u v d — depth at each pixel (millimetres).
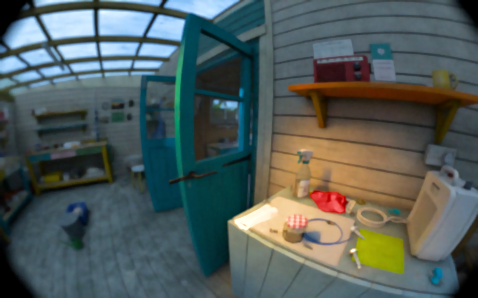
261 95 901
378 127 491
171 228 1382
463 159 192
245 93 908
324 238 363
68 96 1646
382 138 484
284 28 697
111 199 1709
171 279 732
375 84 341
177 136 593
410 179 394
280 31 721
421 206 250
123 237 1059
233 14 956
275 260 347
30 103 971
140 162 2480
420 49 253
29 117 1013
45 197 1087
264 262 380
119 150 2710
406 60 324
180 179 594
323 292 230
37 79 815
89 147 1834
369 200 536
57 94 1439
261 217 500
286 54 737
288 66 747
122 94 2533
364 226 377
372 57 432
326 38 558
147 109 1417
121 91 2499
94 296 302
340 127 619
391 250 230
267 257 368
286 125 825
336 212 493
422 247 150
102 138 2390
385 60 394
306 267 274
